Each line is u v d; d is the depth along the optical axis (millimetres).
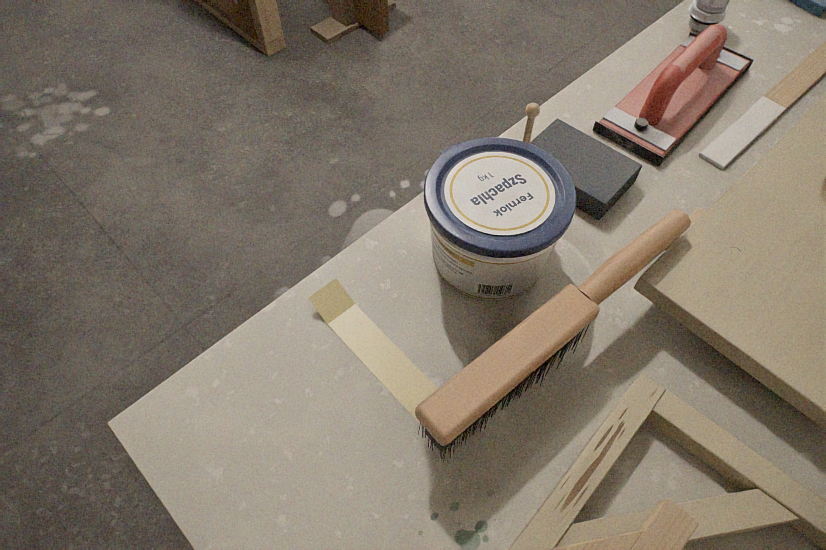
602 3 2012
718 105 648
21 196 1527
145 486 1120
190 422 448
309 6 2003
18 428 1183
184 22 1952
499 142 491
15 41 1894
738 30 725
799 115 639
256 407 455
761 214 508
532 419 449
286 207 1506
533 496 418
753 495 401
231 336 489
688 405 435
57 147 1627
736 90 662
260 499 417
